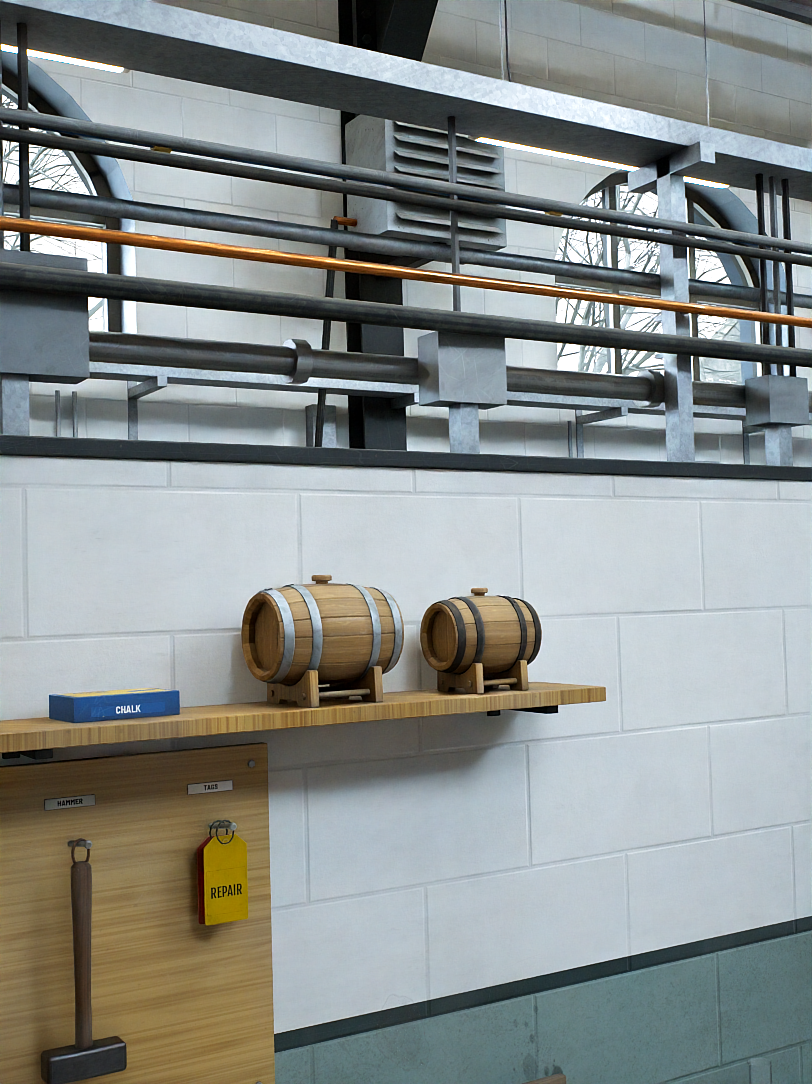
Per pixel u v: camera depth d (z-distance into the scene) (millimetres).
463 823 2259
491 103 2370
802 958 2673
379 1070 2148
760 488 2681
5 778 1837
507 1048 2283
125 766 1928
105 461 1959
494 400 2390
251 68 2180
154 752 1963
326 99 2325
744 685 2628
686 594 2559
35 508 1901
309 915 2097
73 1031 1868
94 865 1897
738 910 2587
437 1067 2206
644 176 2736
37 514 1902
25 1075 1830
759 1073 2594
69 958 1871
